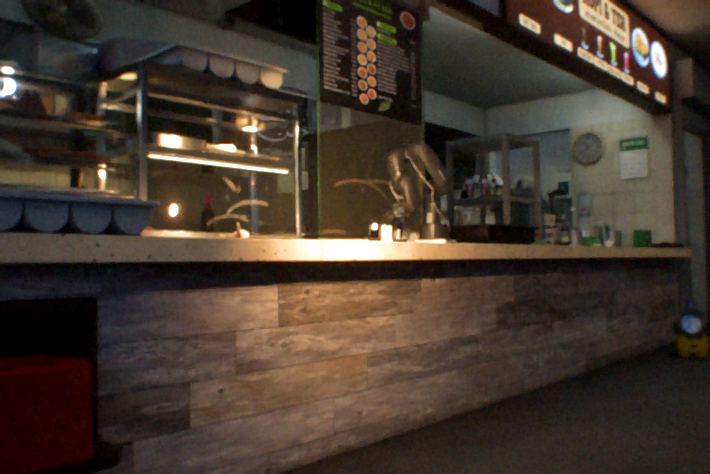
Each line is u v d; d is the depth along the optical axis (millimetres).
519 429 2995
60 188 2079
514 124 7152
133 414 1992
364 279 2802
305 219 4852
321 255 2419
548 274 4079
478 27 3903
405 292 3007
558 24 4298
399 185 3003
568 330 4267
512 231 3491
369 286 2824
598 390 3846
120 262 1944
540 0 4116
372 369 2818
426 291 3126
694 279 6887
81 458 1643
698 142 6888
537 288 3964
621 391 3800
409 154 3032
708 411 3242
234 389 2277
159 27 4349
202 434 2173
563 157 8658
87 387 1668
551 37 4210
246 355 2322
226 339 2261
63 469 1641
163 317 2083
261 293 2383
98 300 1924
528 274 3885
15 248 1621
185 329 2141
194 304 2171
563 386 3993
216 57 2499
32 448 1554
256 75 2636
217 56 2502
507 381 3661
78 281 1882
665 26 5831
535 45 4114
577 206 6658
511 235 3477
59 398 1602
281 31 3797
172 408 2093
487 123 7376
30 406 1550
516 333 3754
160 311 2076
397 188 3024
